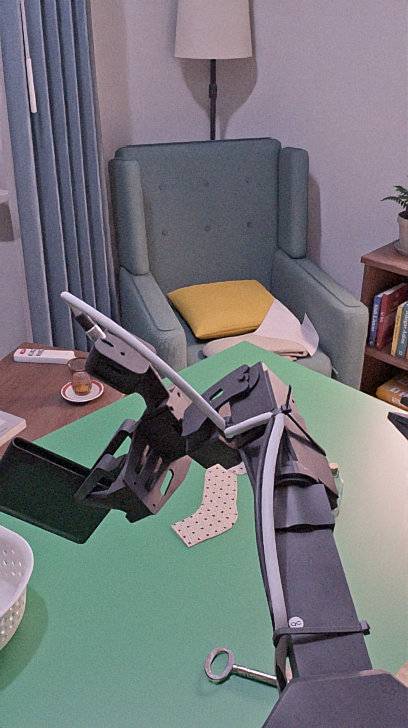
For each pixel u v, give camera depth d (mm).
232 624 924
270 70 2548
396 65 2191
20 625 921
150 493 530
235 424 485
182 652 884
